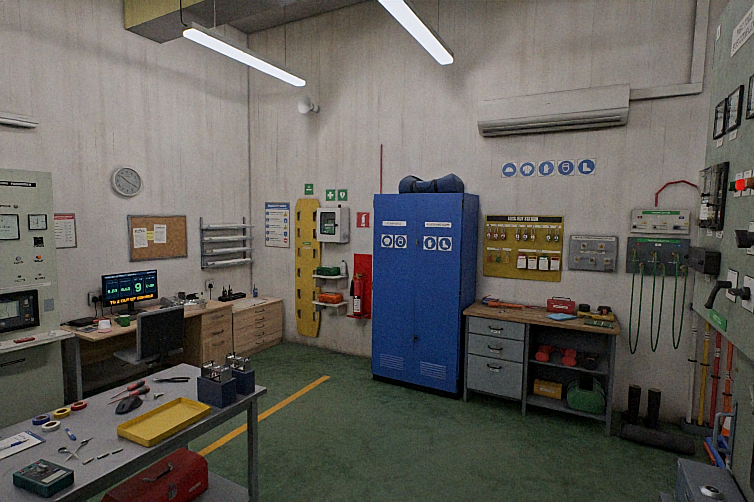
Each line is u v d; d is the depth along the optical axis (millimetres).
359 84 4732
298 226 5260
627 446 3122
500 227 4056
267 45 5361
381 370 4199
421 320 3937
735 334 929
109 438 1664
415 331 3977
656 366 3513
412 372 4022
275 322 5327
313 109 4907
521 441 3173
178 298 4634
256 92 5514
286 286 5505
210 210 5131
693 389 3398
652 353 3520
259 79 5471
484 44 4016
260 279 5731
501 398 3910
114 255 4117
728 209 1027
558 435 3266
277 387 4093
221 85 5177
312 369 4572
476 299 4242
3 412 3033
